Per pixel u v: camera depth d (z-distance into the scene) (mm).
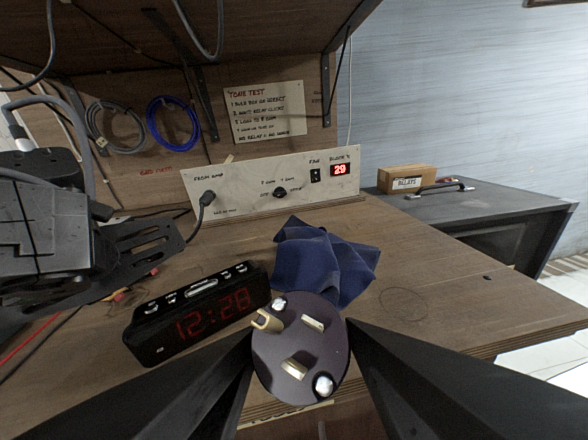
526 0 741
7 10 329
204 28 447
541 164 1055
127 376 208
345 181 565
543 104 919
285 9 416
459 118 881
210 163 766
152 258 225
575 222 1285
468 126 903
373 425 317
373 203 558
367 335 66
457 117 877
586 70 887
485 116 897
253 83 690
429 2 695
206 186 509
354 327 78
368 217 481
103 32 416
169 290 324
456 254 320
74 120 151
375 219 467
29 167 163
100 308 306
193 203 521
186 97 675
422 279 280
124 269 198
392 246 361
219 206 535
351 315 242
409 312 236
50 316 303
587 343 923
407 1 684
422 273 291
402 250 346
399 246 358
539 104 916
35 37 406
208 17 409
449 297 248
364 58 730
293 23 474
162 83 650
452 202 649
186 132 717
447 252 327
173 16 392
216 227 537
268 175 523
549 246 620
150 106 647
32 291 100
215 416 58
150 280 355
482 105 874
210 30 458
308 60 689
